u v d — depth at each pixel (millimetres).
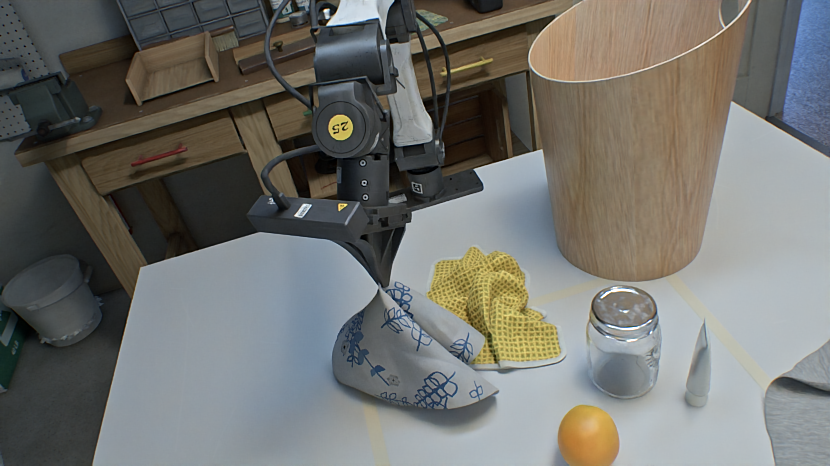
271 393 817
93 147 1543
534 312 818
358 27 647
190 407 826
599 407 696
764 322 742
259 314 954
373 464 697
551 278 884
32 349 2244
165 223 2280
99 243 1713
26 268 2238
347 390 794
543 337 781
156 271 1113
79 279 2179
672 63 628
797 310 746
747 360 704
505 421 707
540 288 872
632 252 808
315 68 628
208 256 1117
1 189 2119
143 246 2373
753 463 606
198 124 1573
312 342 880
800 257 815
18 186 2127
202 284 1050
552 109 740
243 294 1004
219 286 1036
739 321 751
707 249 865
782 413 639
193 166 1651
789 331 723
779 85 2400
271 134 1648
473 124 2174
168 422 812
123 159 1579
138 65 1646
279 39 1699
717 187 973
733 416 651
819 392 649
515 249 953
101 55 1931
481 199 1083
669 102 658
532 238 967
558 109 729
